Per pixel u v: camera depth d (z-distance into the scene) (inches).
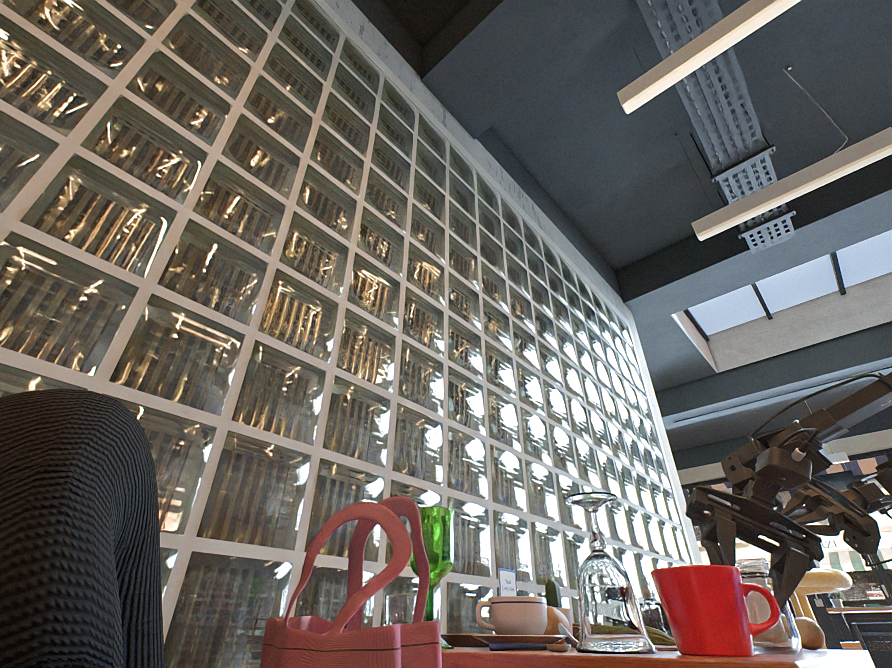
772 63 91.57
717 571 19.78
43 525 5.22
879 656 106.49
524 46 77.39
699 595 19.53
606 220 126.30
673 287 130.33
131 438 7.56
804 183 78.72
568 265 108.94
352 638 17.45
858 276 172.61
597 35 75.91
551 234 107.47
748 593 20.23
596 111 100.15
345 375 42.17
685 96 81.24
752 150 90.14
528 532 54.83
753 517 23.20
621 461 86.79
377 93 68.11
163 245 33.51
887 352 162.94
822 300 181.62
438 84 82.80
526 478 59.05
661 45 74.27
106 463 6.67
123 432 7.39
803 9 83.69
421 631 18.24
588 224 127.56
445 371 54.41
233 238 38.46
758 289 175.09
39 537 5.09
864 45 88.70
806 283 176.19
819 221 109.41
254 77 48.31
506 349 68.42
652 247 134.92
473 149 89.47
